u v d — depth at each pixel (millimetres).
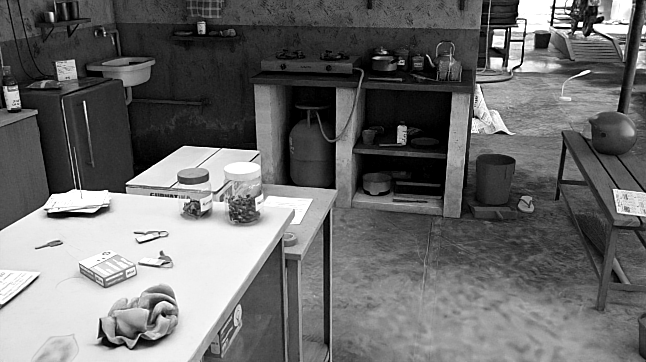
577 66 8628
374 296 2682
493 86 7252
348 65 3430
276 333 1442
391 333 2413
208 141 4293
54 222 1287
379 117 3946
